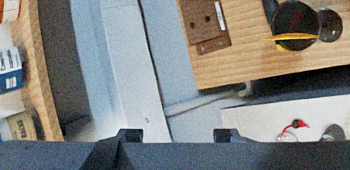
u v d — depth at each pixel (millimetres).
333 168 116
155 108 650
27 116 395
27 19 365
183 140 766
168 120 735
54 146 125
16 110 467
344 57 468
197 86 707
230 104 908
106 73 600
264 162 121
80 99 571
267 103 669
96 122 595
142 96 628
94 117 592
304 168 116
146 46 641
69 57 554
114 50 582
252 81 904
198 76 697
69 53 554
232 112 739
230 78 639
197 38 628
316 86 800
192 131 790
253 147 135
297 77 1241
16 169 101
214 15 583
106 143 127
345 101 546
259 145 138
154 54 715
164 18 743
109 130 617
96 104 597
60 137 395
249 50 589
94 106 594
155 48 718
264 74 582
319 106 586
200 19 608
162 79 729
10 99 458
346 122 556
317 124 600
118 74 587
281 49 518
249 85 905
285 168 116
